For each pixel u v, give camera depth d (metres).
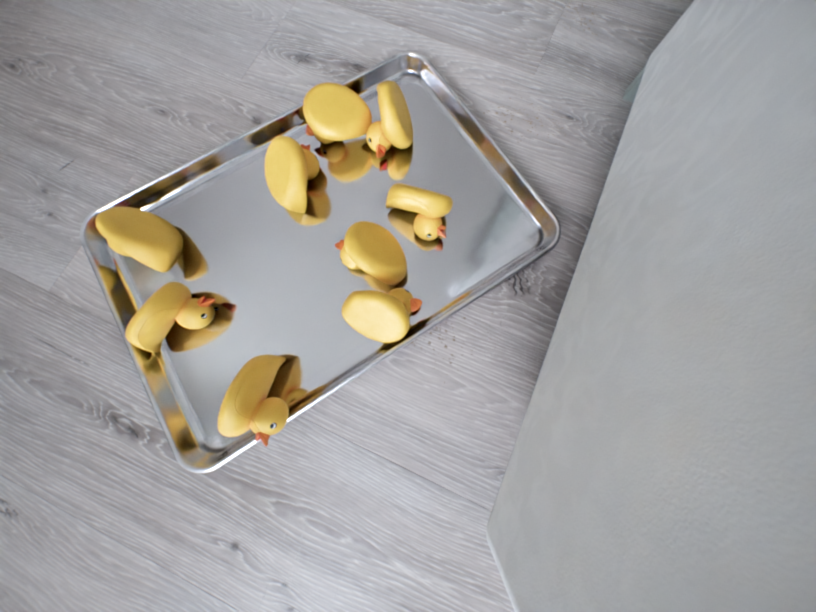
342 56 0.400
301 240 0.342
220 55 0.400
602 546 0.116
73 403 0.305
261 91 0.387
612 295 0.183
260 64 0.397
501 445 0.297
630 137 0.260
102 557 0.276
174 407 0.296
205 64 0.397
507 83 0.391
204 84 0.390
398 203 0.308
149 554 0.276
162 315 0.272
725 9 0.199
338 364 0.313
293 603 0.269
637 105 0.276
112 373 0.311
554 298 0.329
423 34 0.408
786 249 0.098
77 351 0.316
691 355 0.115
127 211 0.305
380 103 0.312
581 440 0.154
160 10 0.416
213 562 0.275
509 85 0.390
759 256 0.106
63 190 0.356
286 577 0.273
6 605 0.268
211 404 0.304
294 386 0.308
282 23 0.412
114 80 0.391
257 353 0.315
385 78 0.385
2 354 0.315
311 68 0.396
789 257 0.096
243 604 0.268
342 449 0.296
